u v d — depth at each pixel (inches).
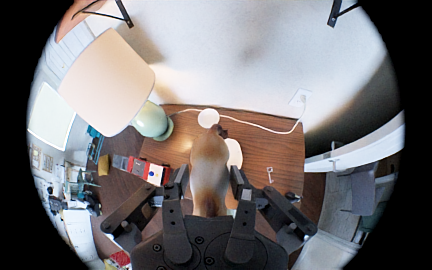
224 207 4.02
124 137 63.69
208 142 5.16
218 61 12.77
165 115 18.95
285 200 2.42
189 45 10.99
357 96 7.62
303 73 10.41
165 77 17.20
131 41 9.84
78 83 3.70
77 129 50.76
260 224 36.06
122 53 6.50
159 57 13.03
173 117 23.34
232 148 18.48
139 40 9.93
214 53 11.71
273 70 11.86
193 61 13.37
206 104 23.39
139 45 10.73
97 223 34.14
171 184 3.12
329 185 35.37
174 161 19.41
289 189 14.79
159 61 13.78
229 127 20.84
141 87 9.52
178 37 9.95
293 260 19.80
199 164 4.57
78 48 6.79
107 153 60.46
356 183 19.27
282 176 15.97
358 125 12.34
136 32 8.62
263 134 19.46
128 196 46.66
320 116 16.49
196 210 3.55
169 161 19.51
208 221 2.01
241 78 14.71
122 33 8.19
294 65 10.00
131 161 17.00
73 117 45.01
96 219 35.89
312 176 40.40
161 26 8.39
